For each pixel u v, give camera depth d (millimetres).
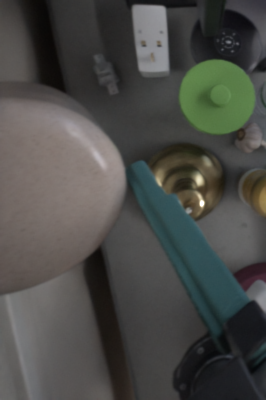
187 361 321
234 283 98
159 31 473
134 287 484
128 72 497
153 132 503
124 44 497
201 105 375
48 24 582
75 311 430
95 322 493
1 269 110
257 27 565
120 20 497
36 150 108
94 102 480
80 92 475
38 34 521
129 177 145
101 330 510
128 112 494
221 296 95
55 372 347
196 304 95
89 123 124
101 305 536
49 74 531
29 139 107
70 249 123
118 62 493
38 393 272
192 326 506
